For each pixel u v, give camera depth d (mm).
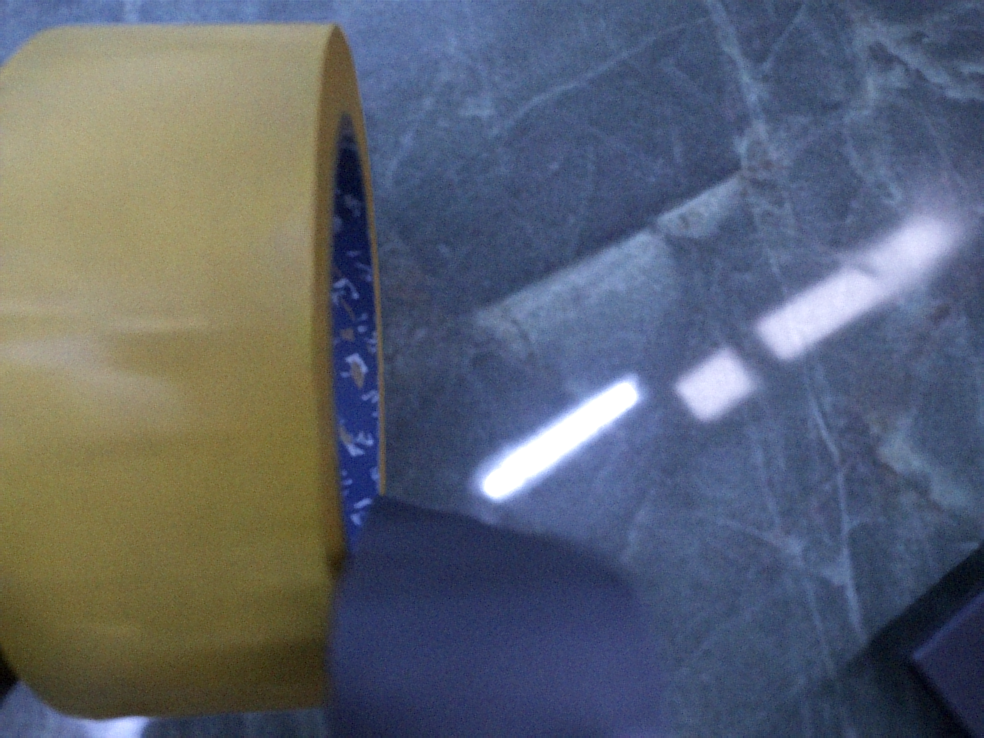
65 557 84
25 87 92
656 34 228
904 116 225
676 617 179
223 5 223
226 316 82
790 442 193
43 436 81
